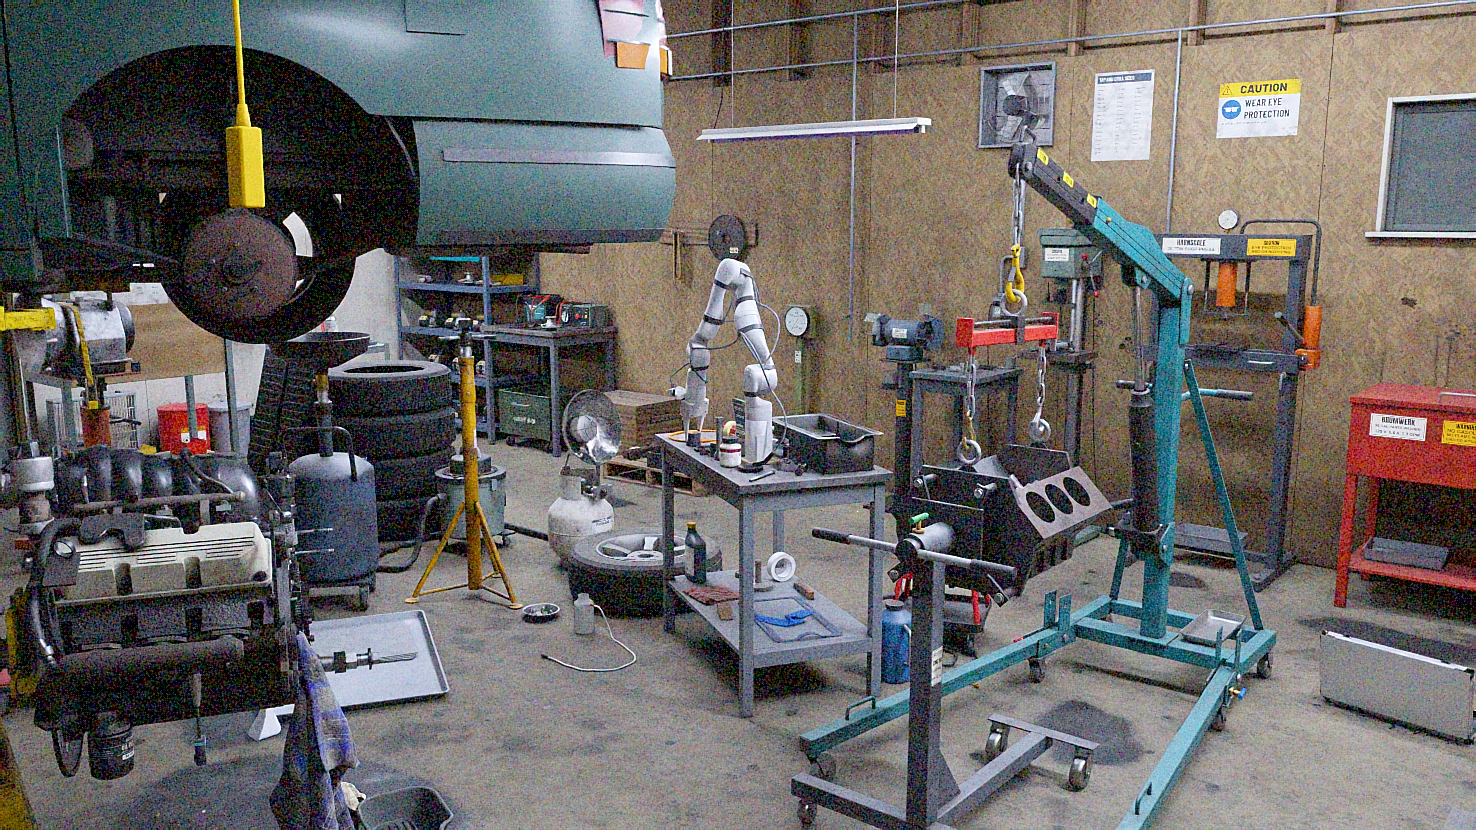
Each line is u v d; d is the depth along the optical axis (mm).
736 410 4338
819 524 6386
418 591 5107
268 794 3419
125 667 2103
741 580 3862
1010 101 6211
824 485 3872
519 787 3461
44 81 2509
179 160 2942
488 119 2897
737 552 5859
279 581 2426
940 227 6659
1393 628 4792
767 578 4718
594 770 3567
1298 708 4017
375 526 5076
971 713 3975
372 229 3314
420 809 3291
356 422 5927
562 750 3700
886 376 6478
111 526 2204
